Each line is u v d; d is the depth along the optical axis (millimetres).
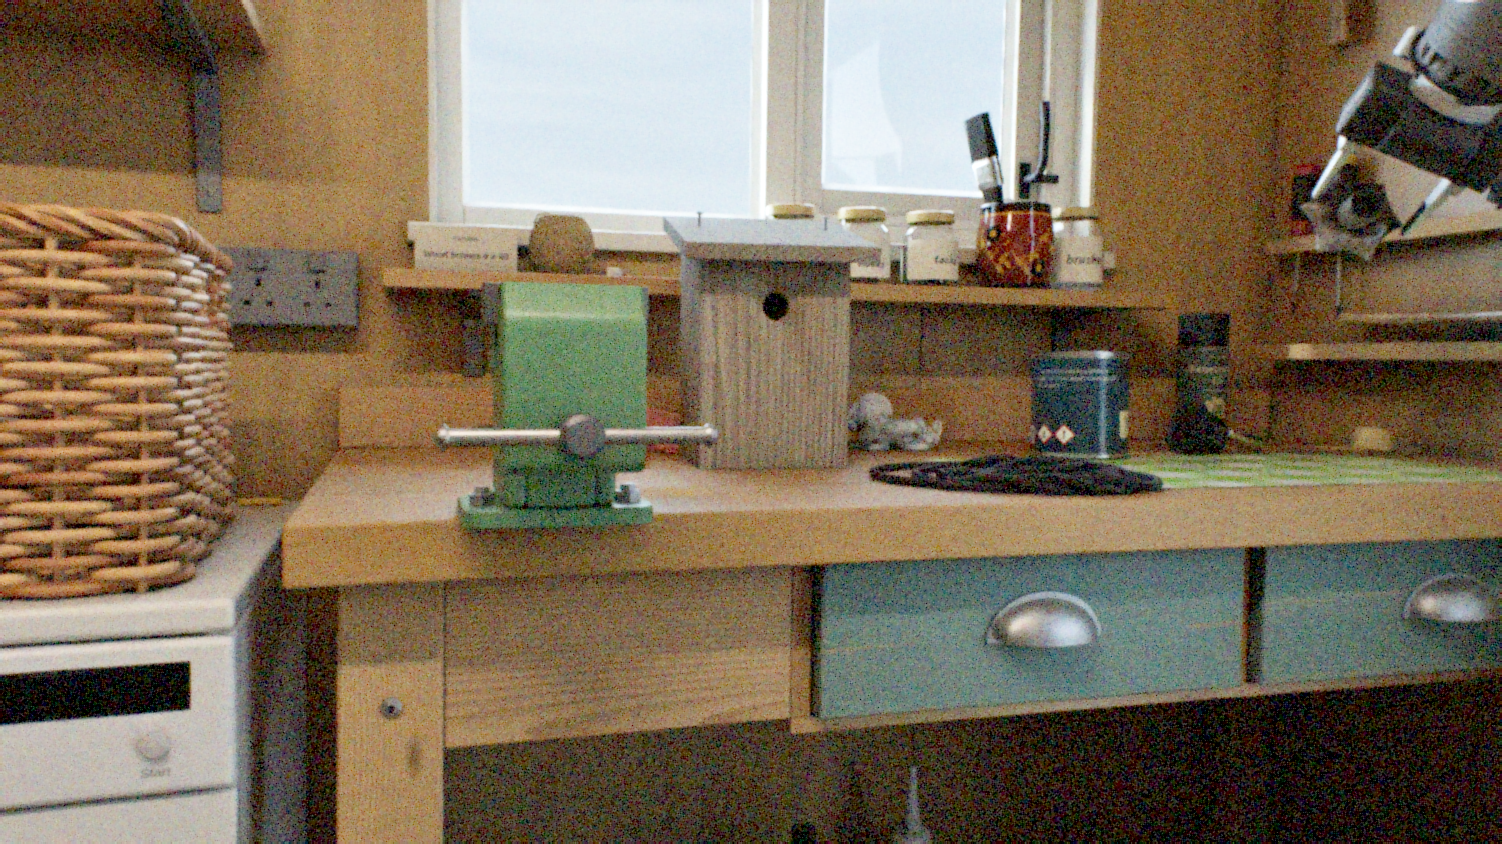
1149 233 1578
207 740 715
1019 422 1504
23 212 692
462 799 1352
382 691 765
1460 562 1013
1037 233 1402
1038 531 858
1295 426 1596
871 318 1466
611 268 1268
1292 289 1578
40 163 1190
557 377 636
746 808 1456
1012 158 1589
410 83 1288
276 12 1245
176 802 716
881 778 1509
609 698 815
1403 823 1436
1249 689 975
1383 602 992
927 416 1465
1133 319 1579
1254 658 967
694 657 832
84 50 1196
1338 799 1532
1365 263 1461
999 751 1558
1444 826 1381
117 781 702
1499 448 1307
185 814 718
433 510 773
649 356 1385
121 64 1206
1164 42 1566
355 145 1275
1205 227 1603
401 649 767
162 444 742
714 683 837
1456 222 1286
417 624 769
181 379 767
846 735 1491
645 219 1418
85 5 1086
